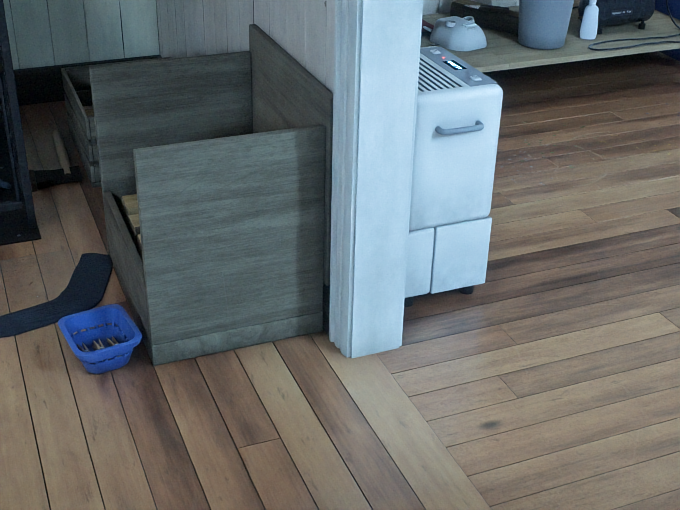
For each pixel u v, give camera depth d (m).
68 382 1.884
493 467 1.697
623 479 1.676
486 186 2.047
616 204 2.600
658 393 1.888
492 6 3.375
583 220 2.516
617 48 3.213
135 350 1.980
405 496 1.631
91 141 2.578
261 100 2.189
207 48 2.650
